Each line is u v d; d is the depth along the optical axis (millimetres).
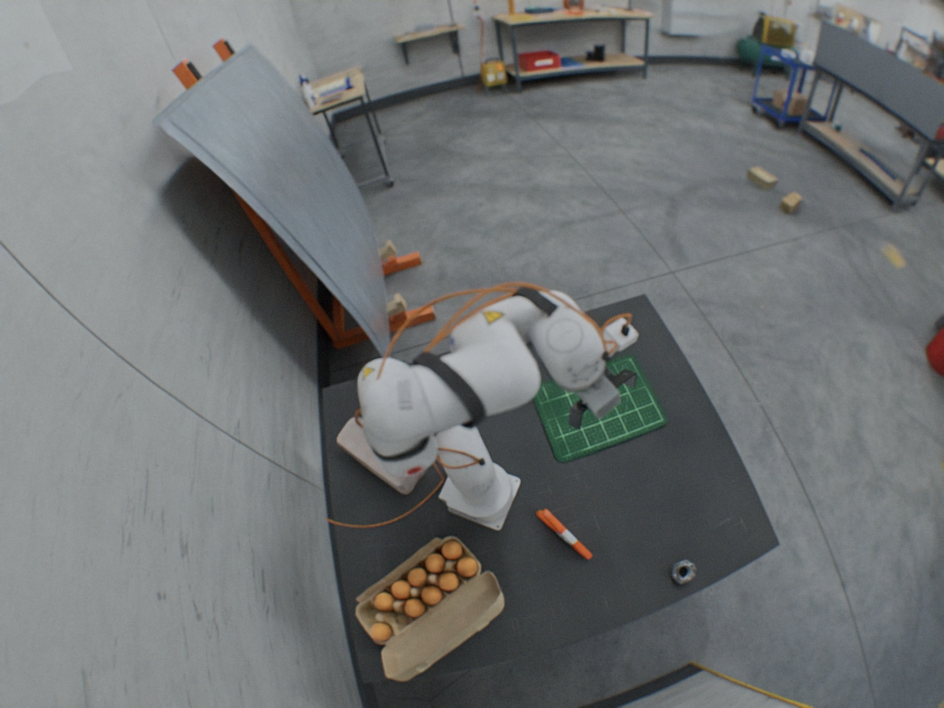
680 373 946
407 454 437
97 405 539
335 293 1341
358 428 924
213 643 585
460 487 634
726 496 750
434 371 410
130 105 702
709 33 3607
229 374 1082
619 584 697
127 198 712
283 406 1391
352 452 896
